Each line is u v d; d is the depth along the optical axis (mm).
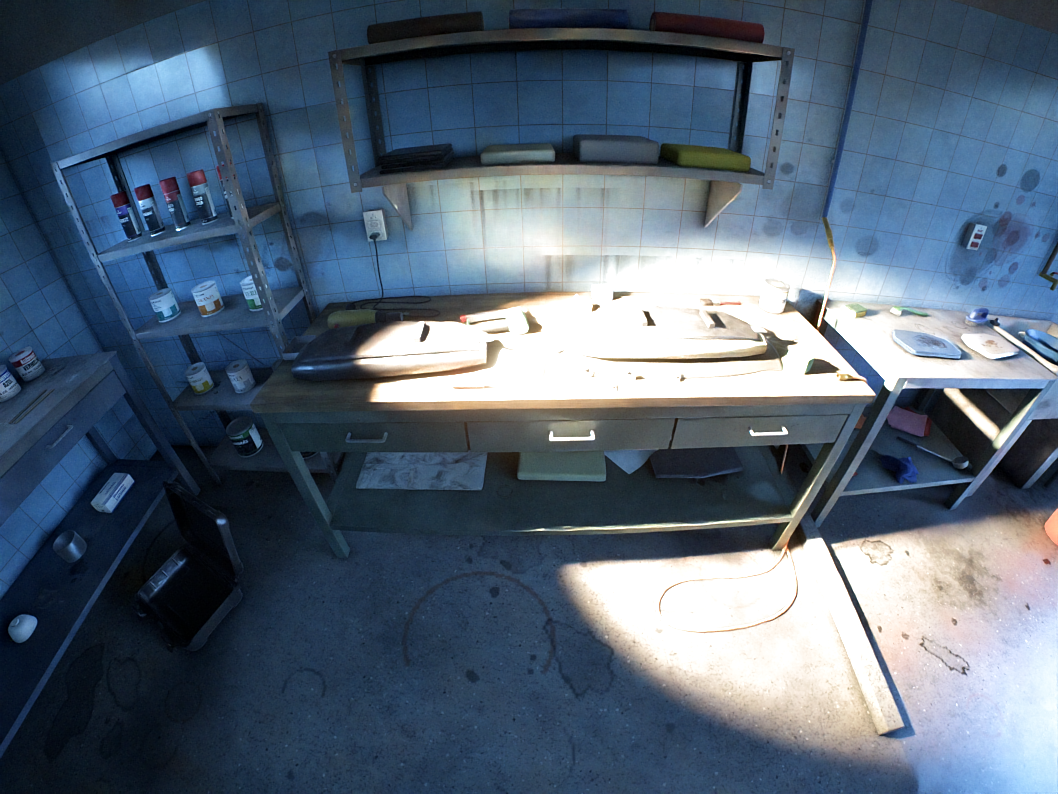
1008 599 1302
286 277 1691
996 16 889
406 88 1252
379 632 1507
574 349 1374
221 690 1278
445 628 1524
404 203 1456
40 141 1217
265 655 1405
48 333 1563
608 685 1331
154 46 1073
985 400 1617
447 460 1879
